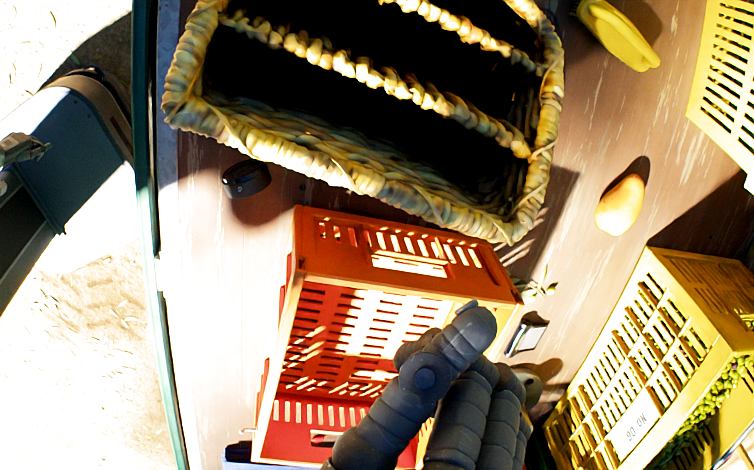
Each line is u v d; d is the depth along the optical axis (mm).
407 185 395
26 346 1678
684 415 567
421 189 418
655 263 699
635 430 691
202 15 342
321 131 428
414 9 399
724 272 719
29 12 1017
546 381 928
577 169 659
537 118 441
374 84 394
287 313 569
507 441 127
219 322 798
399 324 792
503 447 126
